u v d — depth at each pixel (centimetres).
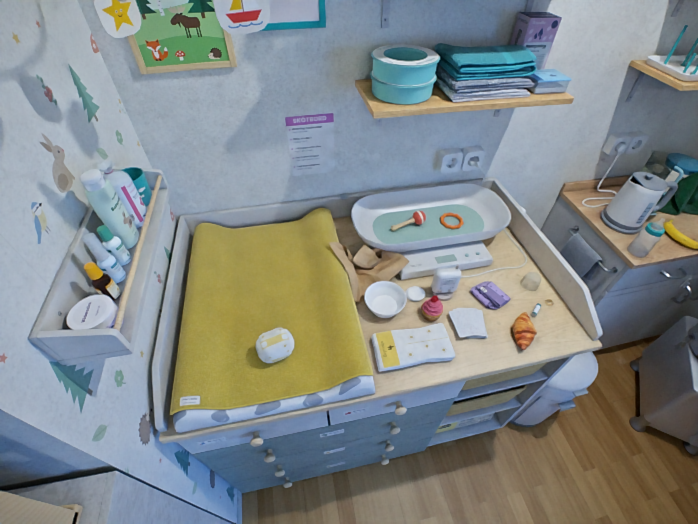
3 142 49.5
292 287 106.4
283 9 83.8
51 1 64.9
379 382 90.7
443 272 102.9
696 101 132.8
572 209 148.7
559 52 107.3
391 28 92.9
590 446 161.8
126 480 65.2
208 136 103.5
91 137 74.2
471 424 156.7
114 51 83.0
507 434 165.7
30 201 53.6
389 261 115.5
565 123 127.7
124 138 90.3
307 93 100.8
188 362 84.5
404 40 95.8
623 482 151.2
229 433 89.0
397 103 89.0
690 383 138.2
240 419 82.4
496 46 93.2
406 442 133.8
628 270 127.2
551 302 107.4
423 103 90.0
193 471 102.2
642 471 154.1
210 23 82.6
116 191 68.1
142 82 89.3
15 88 53.1
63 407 54.1
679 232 130.1
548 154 136.9
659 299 154.3
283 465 121.2
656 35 109.4
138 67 86.7
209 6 80.1
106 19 49.0
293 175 119.4
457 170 128.5
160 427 79.6
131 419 73.6
